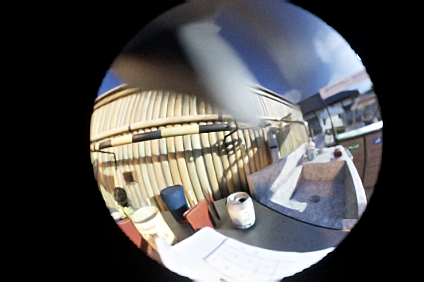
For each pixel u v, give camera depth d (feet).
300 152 2.202
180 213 0.482
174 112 1.170
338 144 1.818
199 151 1.279
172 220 0.459
